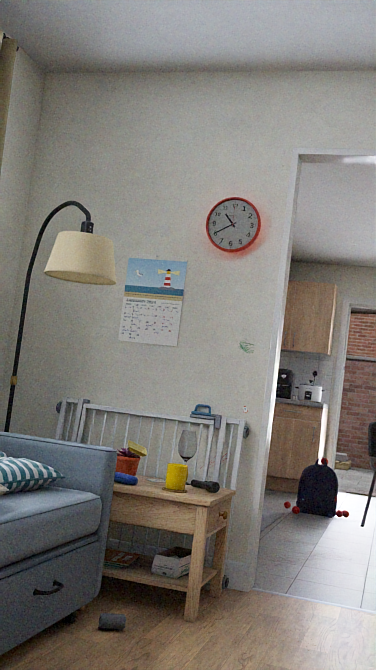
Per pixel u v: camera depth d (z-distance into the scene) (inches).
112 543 132.98
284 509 233.39
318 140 131.45
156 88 141.09
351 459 463.06
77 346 139.62
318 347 289.18
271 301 130.54
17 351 130.63
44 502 89.51
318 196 210.43
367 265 297.53
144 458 133.65
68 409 138.70
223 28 121.88
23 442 108.18
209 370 132.19
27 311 143.27
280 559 156.05
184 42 128.35
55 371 140.27
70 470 105.59
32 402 140.85
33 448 107.52
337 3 110.33
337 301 301.78
